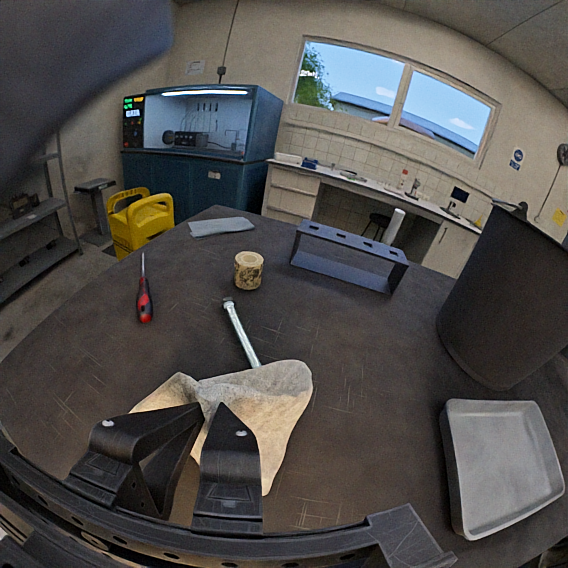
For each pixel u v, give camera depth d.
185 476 0.140
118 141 1.795
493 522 0.096
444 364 0.318
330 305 0.390
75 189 1.415
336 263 0.510
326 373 0.274
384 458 0.188
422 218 2.135
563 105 0.925
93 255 1.560
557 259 0.162
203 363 0.247
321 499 0.147
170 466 0.068
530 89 1.060
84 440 0.123
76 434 0.123
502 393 0.272
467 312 0.311
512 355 0.235
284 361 0.240
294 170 1.720
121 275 0.327
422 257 1.939
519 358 0.228
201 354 0.256
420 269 0.608
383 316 0.394
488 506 0.119
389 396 0.258
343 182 1.722
